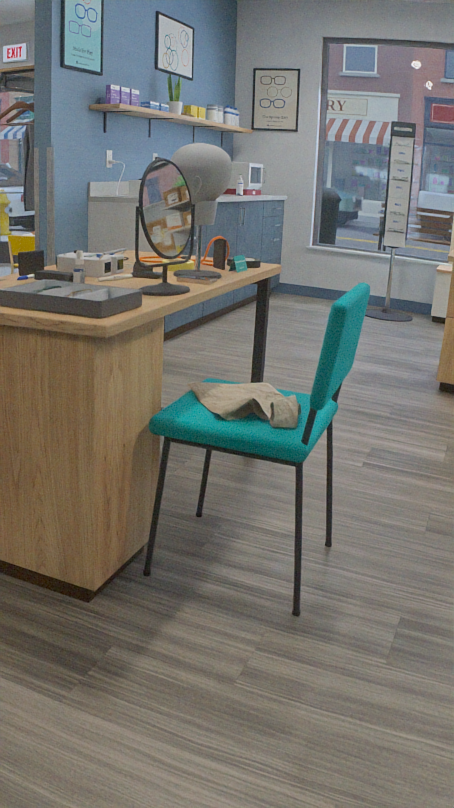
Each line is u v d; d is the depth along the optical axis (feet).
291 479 8.639
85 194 13.997
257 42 18.718
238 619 5.982
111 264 7.179
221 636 5.763
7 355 5.567
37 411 5.618
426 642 5.628
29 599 6.218
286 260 20.899
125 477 6.075
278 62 18.679
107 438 5.635
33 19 21.543
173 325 14.720
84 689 5.149
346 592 6.353
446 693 5.028
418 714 4.834
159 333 6.074
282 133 19.474
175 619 5.981
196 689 5.161
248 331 16.145
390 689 5.106
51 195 12.983
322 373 5.178
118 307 5.282
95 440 5.467
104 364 5.339
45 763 4.456
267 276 7.914
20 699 5.026
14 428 5.798
